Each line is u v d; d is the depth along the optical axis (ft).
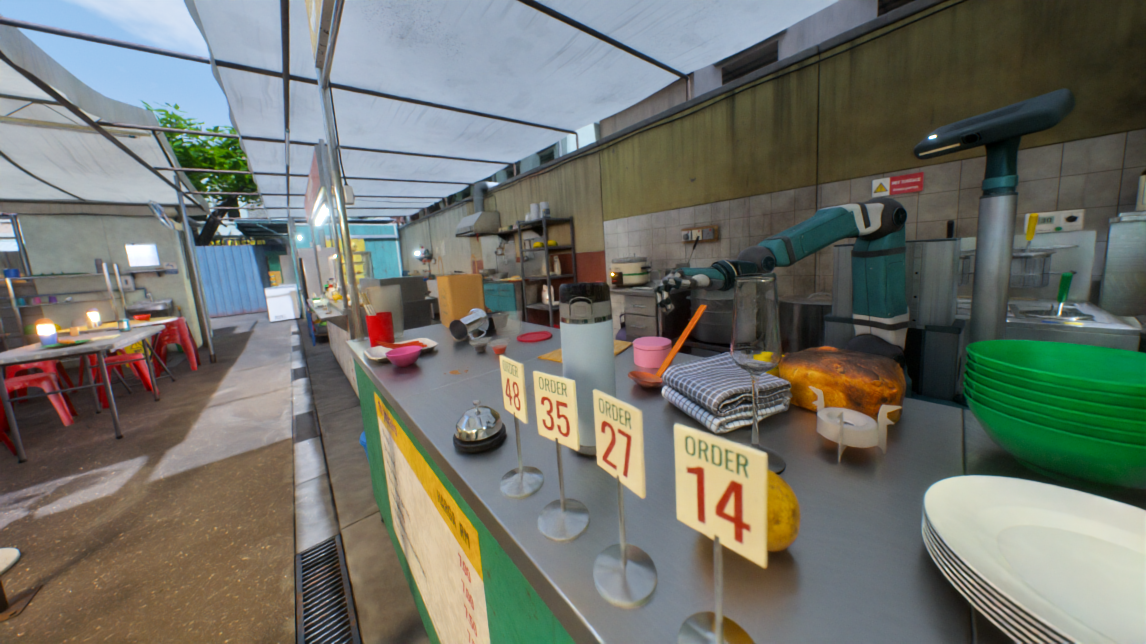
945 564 0.888
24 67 5.655
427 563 2.613
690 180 9.342
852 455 1.484
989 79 5.314
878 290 2.570
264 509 5.423
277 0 5.170
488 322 4.463
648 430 1.807
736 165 8.368
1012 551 0.891
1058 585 0.799
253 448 7.387
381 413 3.402
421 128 10.659
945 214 5.846
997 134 2.167
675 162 9.618
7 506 5.953
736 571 0.994
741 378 1.882
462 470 1.569
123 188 15.043
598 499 1.324
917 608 0.863
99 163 12.996
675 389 1.997
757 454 0.656
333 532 4.845
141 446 7.832
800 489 1.303
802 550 1.047
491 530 1.314
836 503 1.222
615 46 7.212
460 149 13.182
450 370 3.060
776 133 7.624
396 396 2.529
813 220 2.430
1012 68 5.140
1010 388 1.261
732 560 1.029
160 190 15.851
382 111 9.266
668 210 9.998
